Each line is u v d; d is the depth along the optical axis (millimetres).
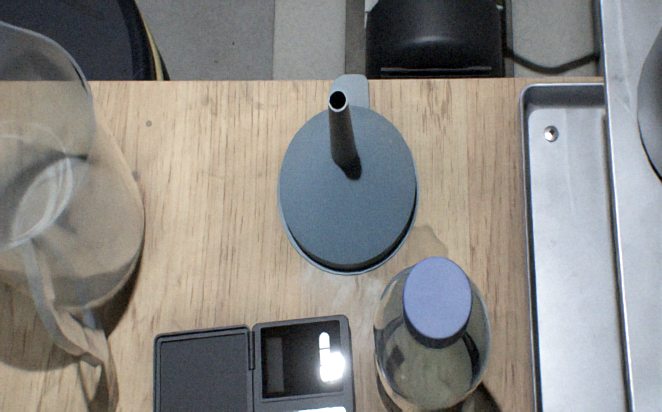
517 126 629
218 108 658
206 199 638
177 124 657
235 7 1627
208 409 584
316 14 1155
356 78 656
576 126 633
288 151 626
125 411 598
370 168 583
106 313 618
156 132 656
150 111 661
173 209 637
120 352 610
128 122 660
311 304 611
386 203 595
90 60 1313
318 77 1129
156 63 1399
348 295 611
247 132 651
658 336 432
